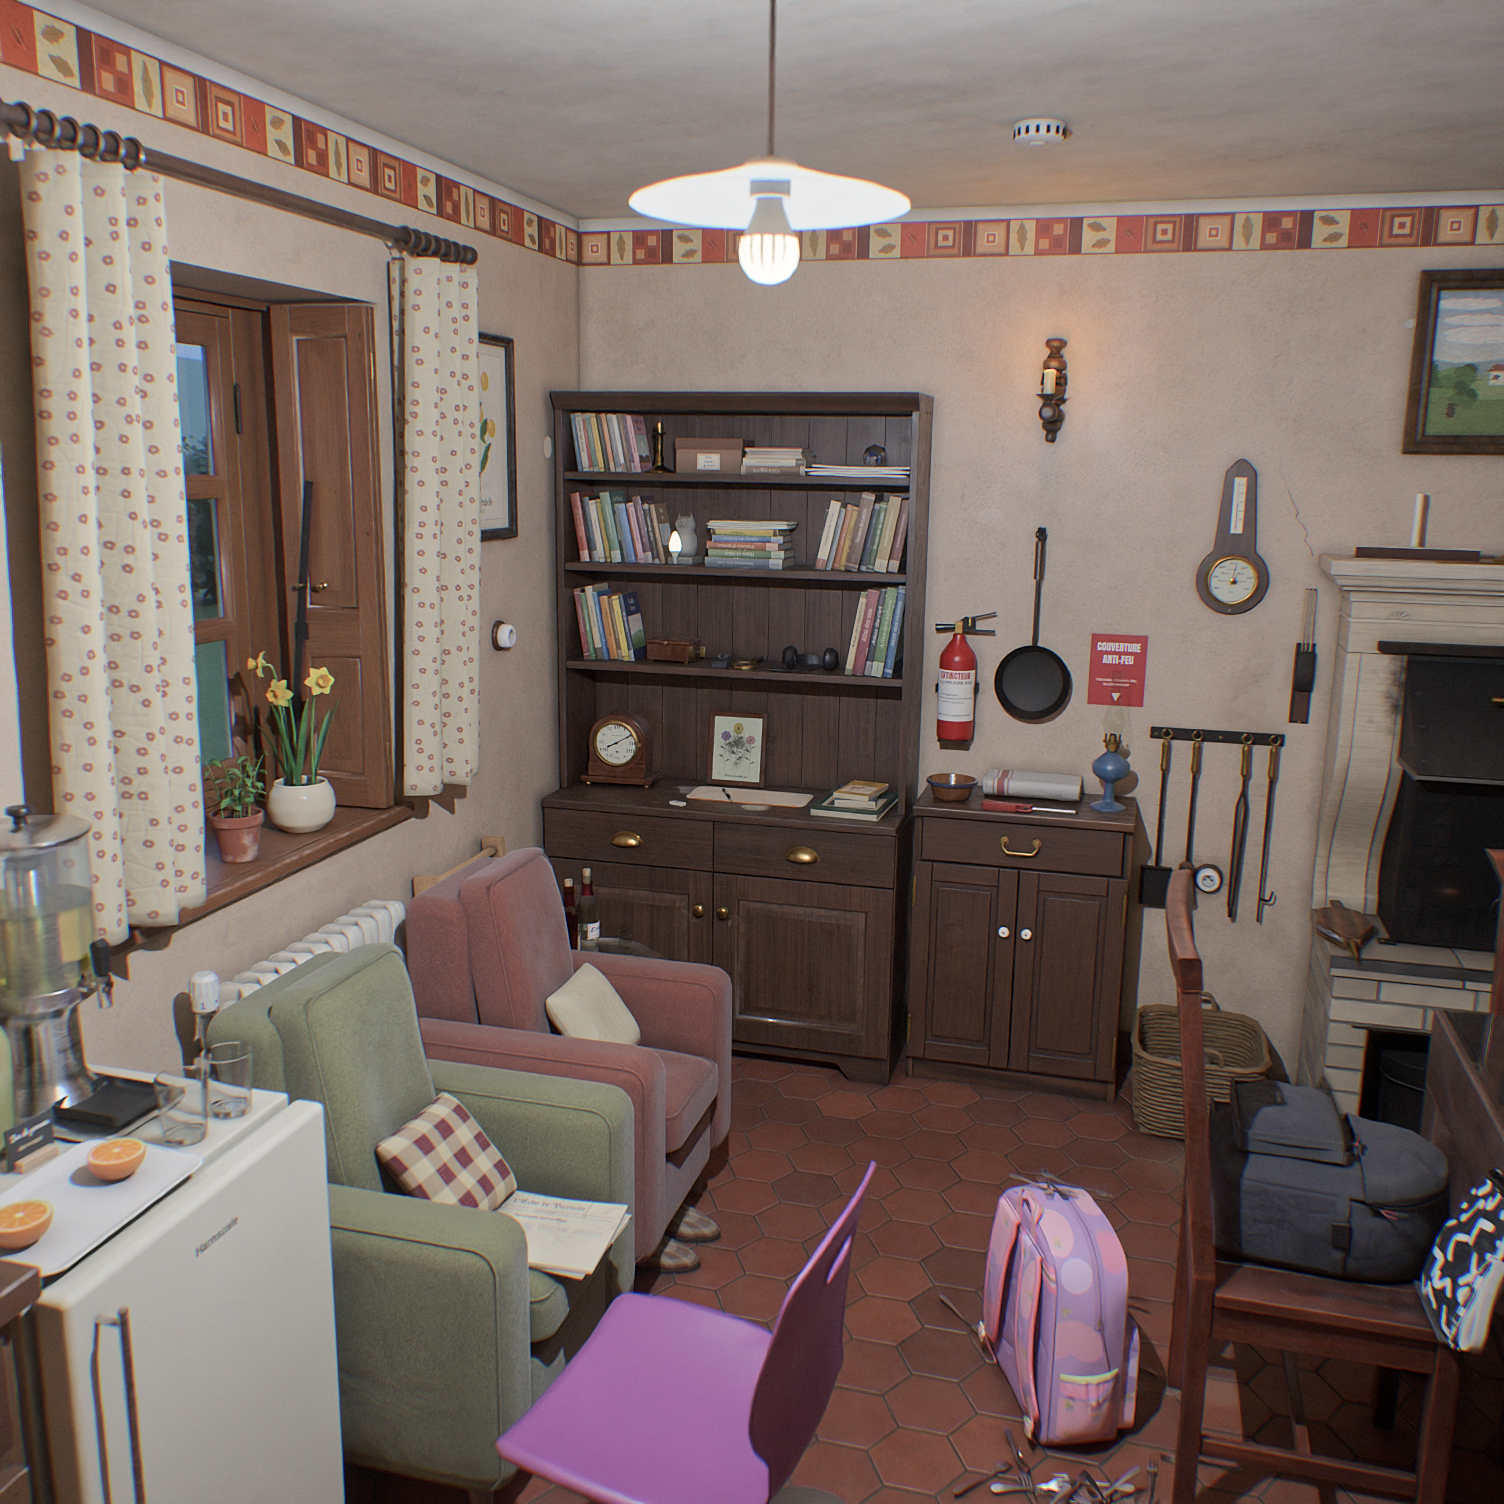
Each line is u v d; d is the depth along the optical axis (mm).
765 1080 4124
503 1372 2223
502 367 3772
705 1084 3181
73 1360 1623
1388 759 3695
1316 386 3757
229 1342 1914
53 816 2032
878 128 2994
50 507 2108
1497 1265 2093
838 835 3967
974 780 4054
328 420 3162
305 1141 2063
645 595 4376
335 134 2947
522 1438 1863
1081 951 3926
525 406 3940
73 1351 1621
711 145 3181
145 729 2283
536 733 4171
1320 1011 3772
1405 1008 3574
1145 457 3910
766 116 2904
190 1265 1819
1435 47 2361
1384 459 3748
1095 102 2753
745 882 4073
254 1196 1947
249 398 3241
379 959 2584
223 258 2623
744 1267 3169
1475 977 3499
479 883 3026
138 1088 2085
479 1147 2559
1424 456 3720
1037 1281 2539
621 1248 2722
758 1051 4196
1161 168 3356
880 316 4027
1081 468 3961
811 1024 4113
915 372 4032
